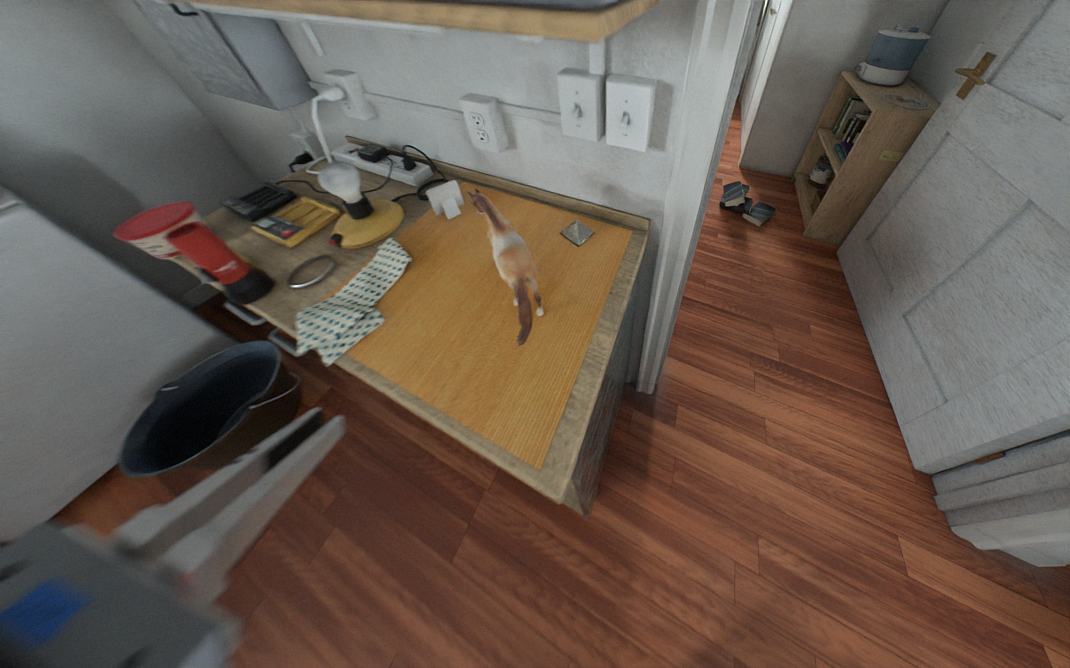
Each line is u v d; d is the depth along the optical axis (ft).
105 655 0.386
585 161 1.962
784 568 2.564
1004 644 2.281
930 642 2.289
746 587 2.488
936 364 3.067
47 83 3.148
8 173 3.058
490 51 1.767
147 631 0.404
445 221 2.126
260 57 2.330
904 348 3.435
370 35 2.070
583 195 2.149
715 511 2.825
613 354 1.867
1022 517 2.271
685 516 2.801
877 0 4.816
